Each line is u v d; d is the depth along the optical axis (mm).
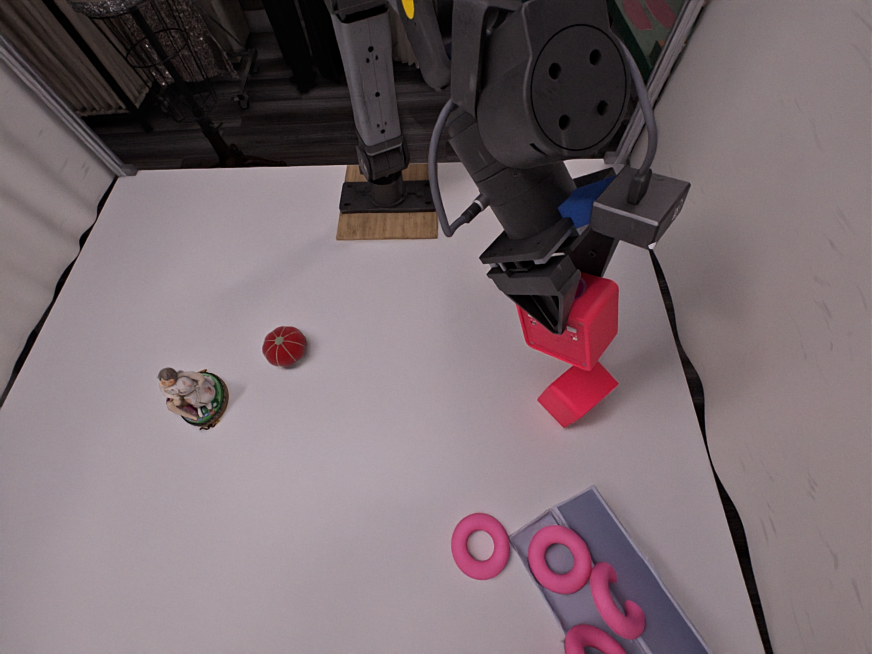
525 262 303
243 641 469
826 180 381
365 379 610
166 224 768
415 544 507
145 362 637
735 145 500
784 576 435
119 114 2360
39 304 679
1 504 548
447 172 802
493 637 461
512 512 519
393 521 520
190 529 525
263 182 809
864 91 349
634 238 239
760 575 468
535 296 340
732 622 459
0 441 588
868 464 344
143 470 561
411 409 586
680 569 484
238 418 590
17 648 474
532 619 467
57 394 618
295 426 581
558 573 486
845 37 366
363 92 515
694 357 592
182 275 712
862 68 352
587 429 563
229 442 574
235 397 605
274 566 502
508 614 470
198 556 510
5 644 476
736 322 502
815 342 396
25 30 1763
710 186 550
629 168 250
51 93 680
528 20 172
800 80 411
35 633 480
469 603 477
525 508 521
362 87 508
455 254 710
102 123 2328
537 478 537
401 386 603
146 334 660
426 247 719
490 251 319
